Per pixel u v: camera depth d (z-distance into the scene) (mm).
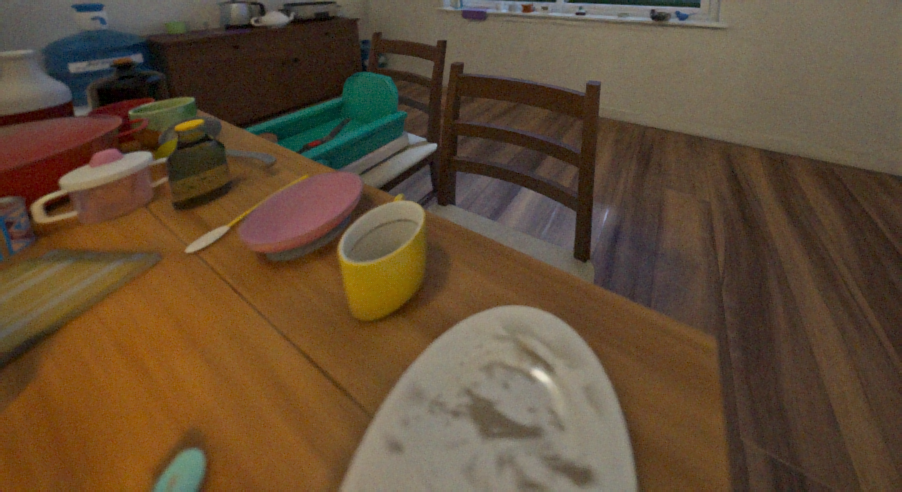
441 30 2382
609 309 303
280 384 247
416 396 234
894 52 1286
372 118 961
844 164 1404
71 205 442
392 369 256
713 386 246
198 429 222
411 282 309
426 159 960
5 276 325
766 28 1468
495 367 255
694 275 880
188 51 1507
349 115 1015
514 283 329
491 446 212
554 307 305
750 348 706
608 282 860
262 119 1854
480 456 208
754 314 778
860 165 1380
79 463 207
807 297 820
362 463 201
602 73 1861
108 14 1492
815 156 1447
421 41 2495
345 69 2228
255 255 362
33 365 259
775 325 753
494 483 196
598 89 583
